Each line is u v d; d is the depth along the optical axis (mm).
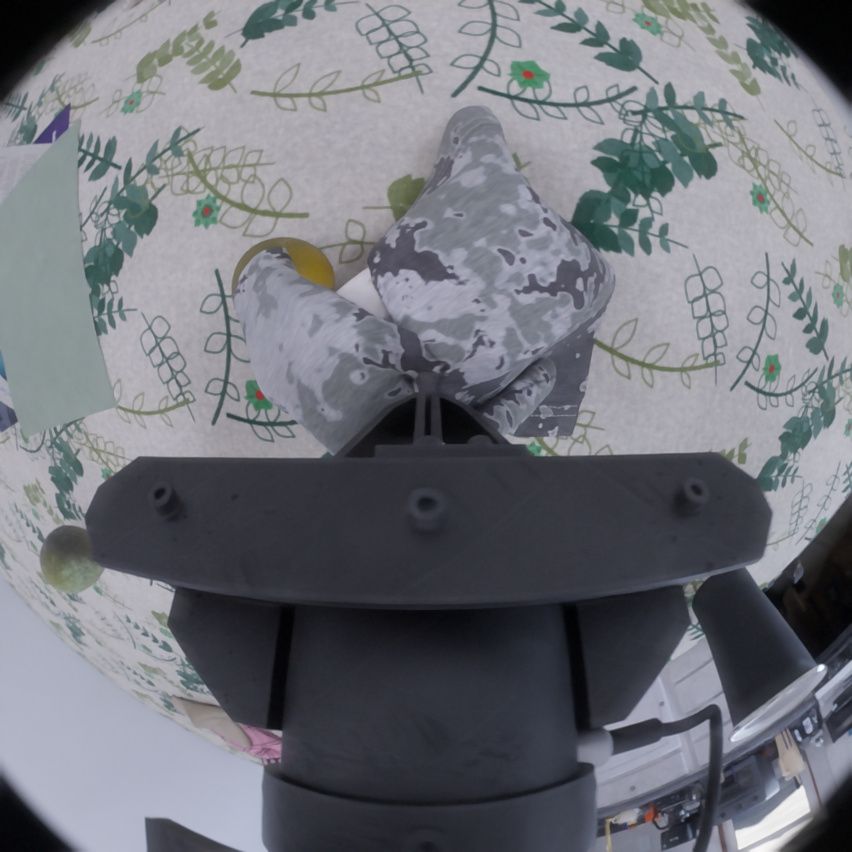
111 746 455
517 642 52
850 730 475
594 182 173
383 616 54
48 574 228
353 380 117
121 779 403
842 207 130
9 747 213
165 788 468
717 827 735
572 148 165
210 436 258
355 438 100
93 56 101
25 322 215
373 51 141
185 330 224
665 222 177
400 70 148
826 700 726
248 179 181
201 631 63
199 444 262
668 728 58
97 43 93
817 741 509
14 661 387
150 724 585
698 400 225
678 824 801
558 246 123
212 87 146
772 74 92
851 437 221
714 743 51
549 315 130
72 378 241
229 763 648
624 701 53
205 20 112
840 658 619
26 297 204
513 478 50
